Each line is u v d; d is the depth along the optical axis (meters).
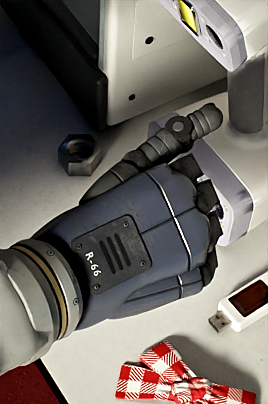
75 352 0.800
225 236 0.845
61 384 0.784
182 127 0.690
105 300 0.645
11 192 0.885
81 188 0.891
